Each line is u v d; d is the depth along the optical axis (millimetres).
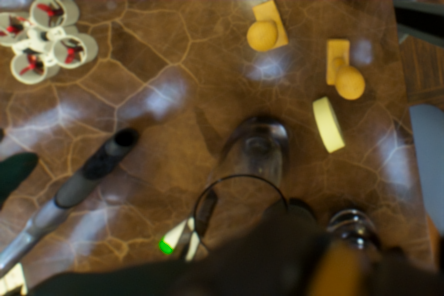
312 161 248
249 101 237
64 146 228
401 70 245
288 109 240
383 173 255
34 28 200
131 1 219
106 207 237
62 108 224
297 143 245
